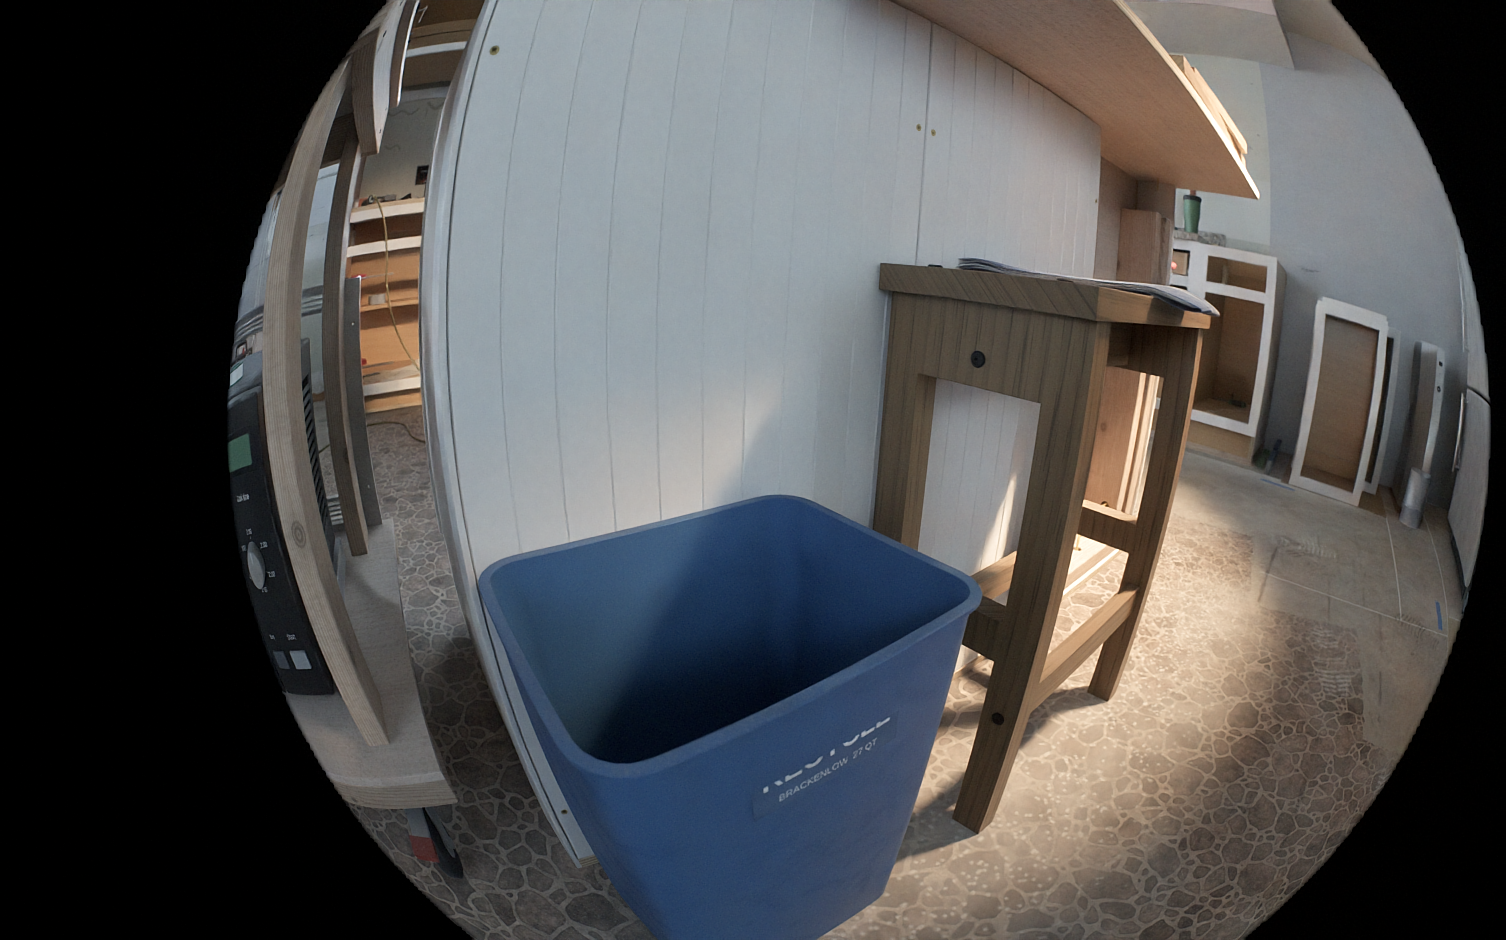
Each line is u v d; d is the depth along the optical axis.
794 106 0.460
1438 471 1.702
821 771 0.319
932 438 0.701
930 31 0.542
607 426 0.420
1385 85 1.309
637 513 0.454
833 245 0.530
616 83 0.349
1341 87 1.721
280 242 0.218
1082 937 0.403
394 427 1.821
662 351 0.438
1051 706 0.832
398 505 1.222
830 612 0.525
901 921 0.458
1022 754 0.730
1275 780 0.575
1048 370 0.474
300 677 0.277
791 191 0.483
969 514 0.801
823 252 0.524
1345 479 1.945
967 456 0.763
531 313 0.358
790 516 0.543
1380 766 0.442
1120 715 0.799
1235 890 0.388
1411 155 1.417
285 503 0.271
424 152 2.193
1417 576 1.091
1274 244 2.385
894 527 0.626
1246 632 0.998
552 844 0.478
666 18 0.355
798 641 0.563
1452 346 1.529
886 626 0.476
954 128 0.604
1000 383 0.510
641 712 0.471
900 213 0.579
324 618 0.306
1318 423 2.072
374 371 2.122
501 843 0.445
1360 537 1.441
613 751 0.453
